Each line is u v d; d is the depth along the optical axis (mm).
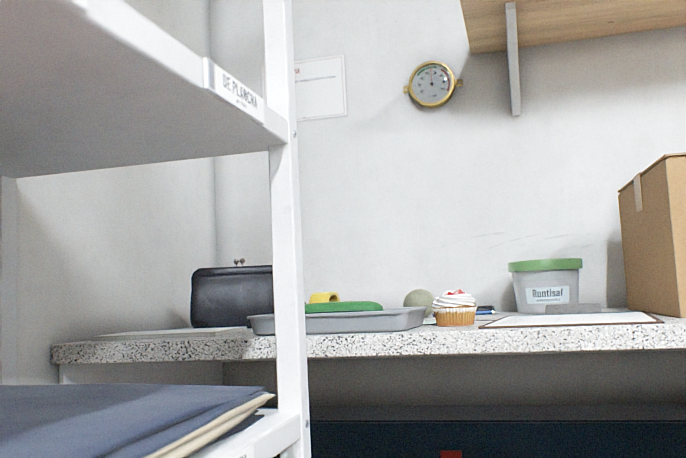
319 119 1565
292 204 788
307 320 936
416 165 1496
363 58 1549
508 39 1271
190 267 1468
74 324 1072
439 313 978
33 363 976
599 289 1376
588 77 1415
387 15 1542
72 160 826
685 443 1149
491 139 1458
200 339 958
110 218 1189
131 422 549
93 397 685
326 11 1582
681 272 896
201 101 610
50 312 1019
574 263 1253
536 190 1424
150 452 492
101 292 1148
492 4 1222
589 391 1365
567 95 1424
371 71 1541
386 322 902
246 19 1635
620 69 1400
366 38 1551
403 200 1498
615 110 1396
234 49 1637
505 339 839
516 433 1222
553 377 1386
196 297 1225
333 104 1556
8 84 538
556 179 1416
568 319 939
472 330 856
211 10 1662
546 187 1420
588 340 814
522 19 1298
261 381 1550
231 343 934
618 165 1386
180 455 517
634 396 1343
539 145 1430
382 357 1462
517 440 1221
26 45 461
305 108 1573
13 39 450
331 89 1560
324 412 1404
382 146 1520
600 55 1413
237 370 1568
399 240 1493
